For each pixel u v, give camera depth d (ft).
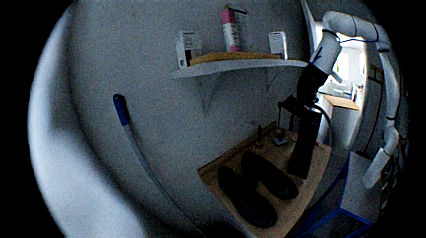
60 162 0.232
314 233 1.426
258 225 0.961
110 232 0.382
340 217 1.753
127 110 1.012
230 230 2.937
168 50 1.068
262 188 1.440
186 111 1.432
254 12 1.489
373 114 1.943
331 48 0.554
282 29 2.072
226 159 2.052
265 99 2.313
